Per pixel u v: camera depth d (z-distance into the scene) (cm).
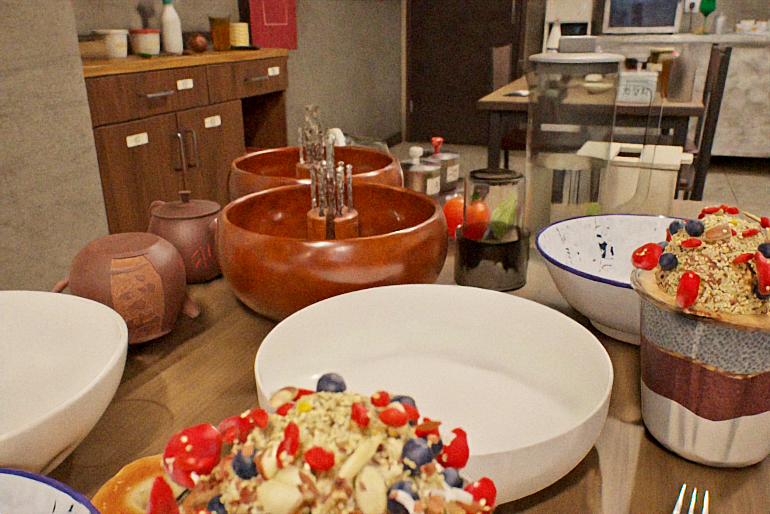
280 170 97.4
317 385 23.2
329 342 55.3
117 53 228.4
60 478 42.6
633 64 277.5
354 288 57.3
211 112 245.8
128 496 36.9
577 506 39.7
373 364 54.6
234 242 59.5
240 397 51.3
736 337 37.8
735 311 38.5
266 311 60.8
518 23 500.2
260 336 61.0
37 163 93.3
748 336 37.5
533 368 53.2
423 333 58.1
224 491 21.6
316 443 20.3
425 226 60.7
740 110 422.6
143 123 213.3
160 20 257.0
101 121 196.9
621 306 54.0
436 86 536.9
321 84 413.0
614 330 59.6
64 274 99.9
